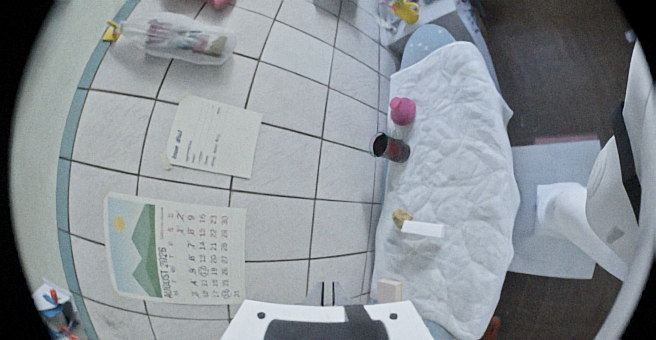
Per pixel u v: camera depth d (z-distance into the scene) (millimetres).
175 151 296
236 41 364
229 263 345
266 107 413
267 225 404
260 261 388
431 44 456
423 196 440
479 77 332
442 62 422
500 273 257
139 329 182
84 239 145
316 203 478
